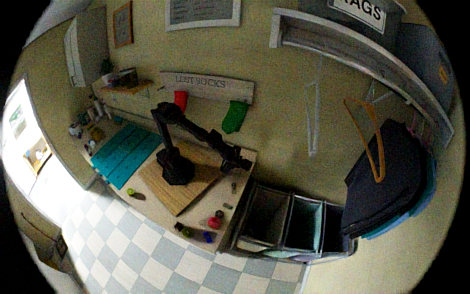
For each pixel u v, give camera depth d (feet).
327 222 3.375
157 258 3.578
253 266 3.729
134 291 2.276
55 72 1.923
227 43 1.892
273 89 2.137
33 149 3.465
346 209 1.769
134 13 1.754
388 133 1.197
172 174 2.614
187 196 2.500
